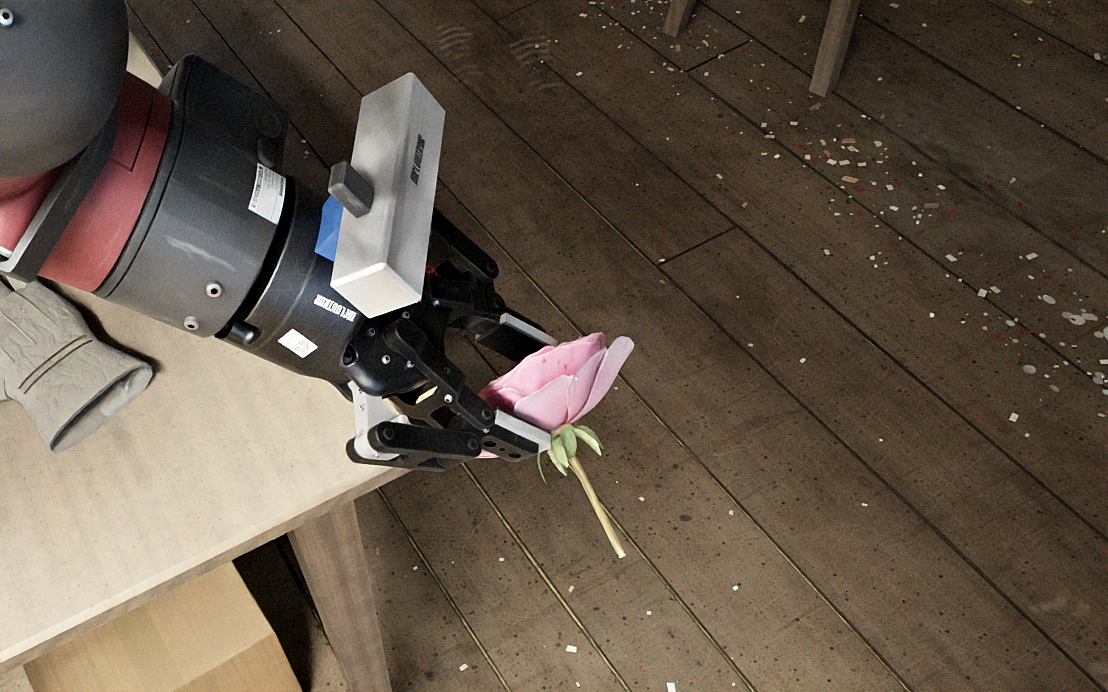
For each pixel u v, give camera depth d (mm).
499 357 1635
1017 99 1696
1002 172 1621
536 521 1460
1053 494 1322
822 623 1294
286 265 375
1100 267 1489
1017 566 1280
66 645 1212
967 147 1664
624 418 1523
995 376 1429
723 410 1493
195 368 733
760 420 1471
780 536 1368
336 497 655
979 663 1227
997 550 1296
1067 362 1417
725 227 1681
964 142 1671
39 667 1203
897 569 1310
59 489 699
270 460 674
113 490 688
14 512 696
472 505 1498
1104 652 1204
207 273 367
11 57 219
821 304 1557
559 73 1980
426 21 2165
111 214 345
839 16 1691
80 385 709
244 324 402
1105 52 1712
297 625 1452
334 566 828
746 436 1462
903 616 1276
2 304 777
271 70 2189
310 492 653
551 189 1814
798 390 1484
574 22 2056
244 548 656
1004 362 1438
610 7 2058
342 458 662
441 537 1480
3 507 701
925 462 1382
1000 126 1673
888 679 1240
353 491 658
